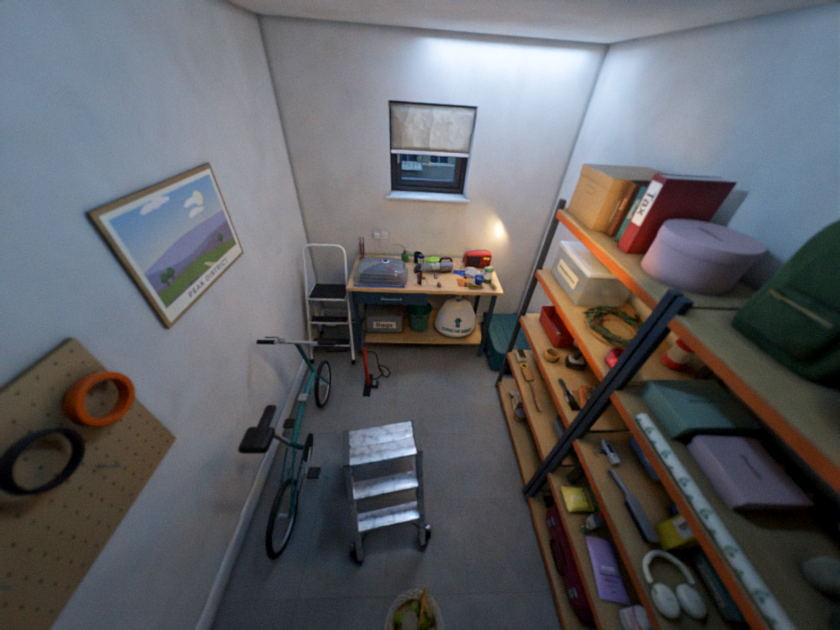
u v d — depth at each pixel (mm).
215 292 1534
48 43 812
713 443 981
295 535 1869
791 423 664
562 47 2016
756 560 797
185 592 1377
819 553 818
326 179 2522
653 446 1038
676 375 1310
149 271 1124
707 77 1331
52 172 827
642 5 1099
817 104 967
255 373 1960
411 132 2330
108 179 980
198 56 1373
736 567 764
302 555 1794
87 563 925
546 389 2245
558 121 2296
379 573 1749
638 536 1179
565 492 1648
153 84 1140
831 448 611
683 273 1054
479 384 2889
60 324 855
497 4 1229
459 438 2439
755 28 1149
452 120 2286
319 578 1717
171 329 1255
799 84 1014
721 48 1274
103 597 999
